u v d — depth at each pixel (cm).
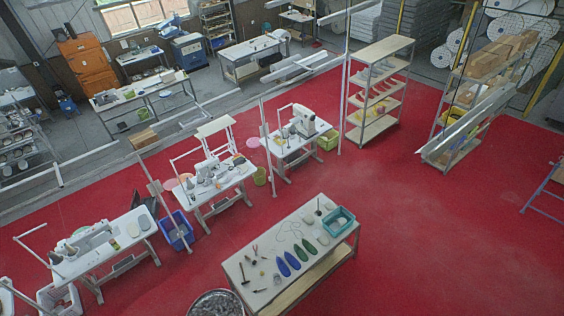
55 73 740.4
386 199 493.2
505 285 380.2
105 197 546.4
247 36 1048.9
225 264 343.8
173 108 722.2
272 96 763.5
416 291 382.3
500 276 388.7
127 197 542.0
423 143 587.5
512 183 498.2
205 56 905.3
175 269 430.3
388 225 456.5
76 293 415.9
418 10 759.3
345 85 775.4
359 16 904.5
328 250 346.7
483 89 452.3
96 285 397.0
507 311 358.5
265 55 860.5
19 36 675.0
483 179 509.0
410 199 489.5
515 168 521.8
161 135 675.3
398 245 430.9
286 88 788.0
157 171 587.2
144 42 853.4
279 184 536.3
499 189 491.0
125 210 519.7
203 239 463.6
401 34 817.8
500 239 426.4
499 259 405.2
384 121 633.3
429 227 448.7
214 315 293.7
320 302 381.1
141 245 464.7
